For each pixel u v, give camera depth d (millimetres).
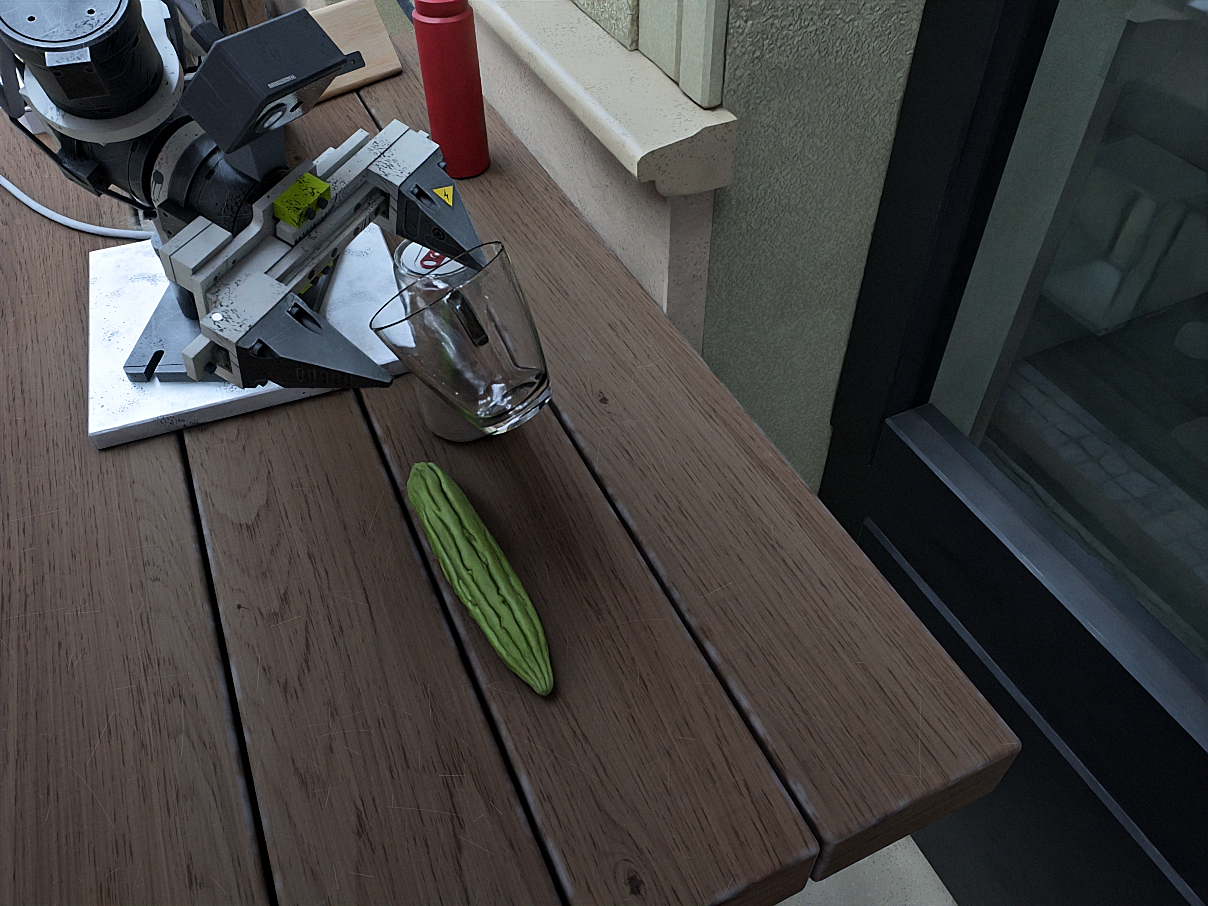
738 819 474
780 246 952
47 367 731
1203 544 1436
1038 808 1044
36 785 492
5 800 486
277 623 561
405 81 1085
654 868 458
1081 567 928
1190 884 874
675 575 582
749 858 461
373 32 1068
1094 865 984
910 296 968
